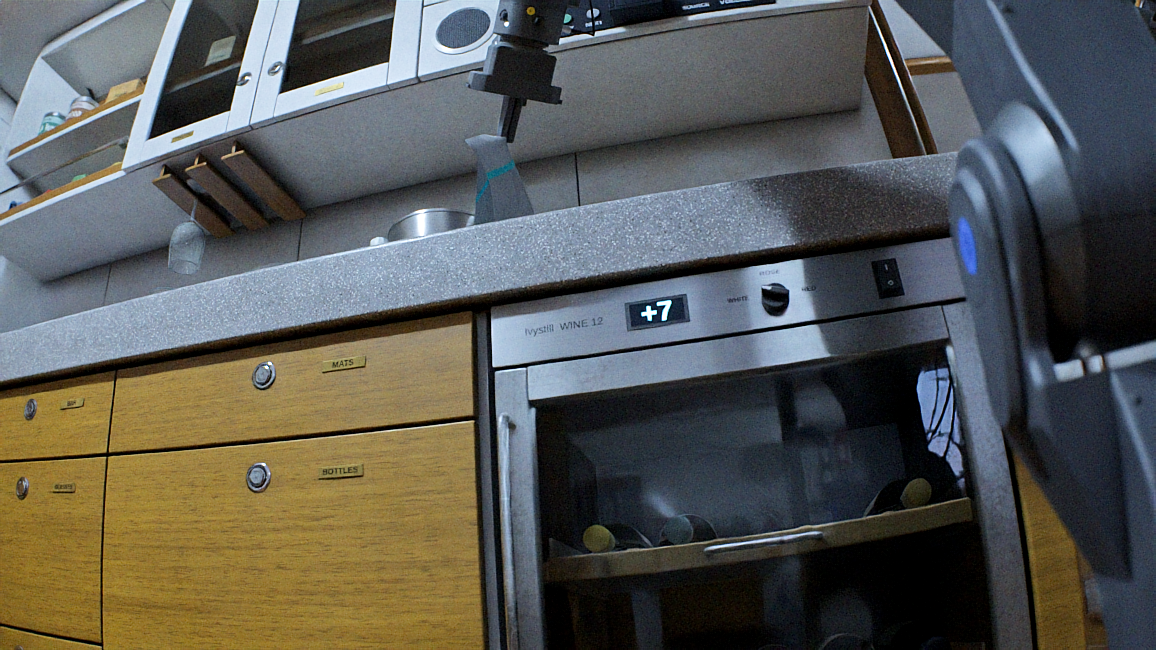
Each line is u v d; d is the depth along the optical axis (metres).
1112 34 0.340
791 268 0.865
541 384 0.878
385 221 1.607
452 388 0.900
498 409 0.878
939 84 2.398
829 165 1.436
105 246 1.699
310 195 1.616
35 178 1.536
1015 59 0.357
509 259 0.925
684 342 0.868
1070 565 0.669
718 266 0.885
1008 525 0.704
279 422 0.933
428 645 0.790
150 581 0.889
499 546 0.854
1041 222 0.322
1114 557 0.300
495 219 0.968
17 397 1.071
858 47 1.294
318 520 0.873
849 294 0.839
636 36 1.268
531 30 0.951
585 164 1.551
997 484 0.723
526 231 0.935
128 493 0.947
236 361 0.983
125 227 1.636
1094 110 0.318
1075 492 0.318
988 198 0.348
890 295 0.826
